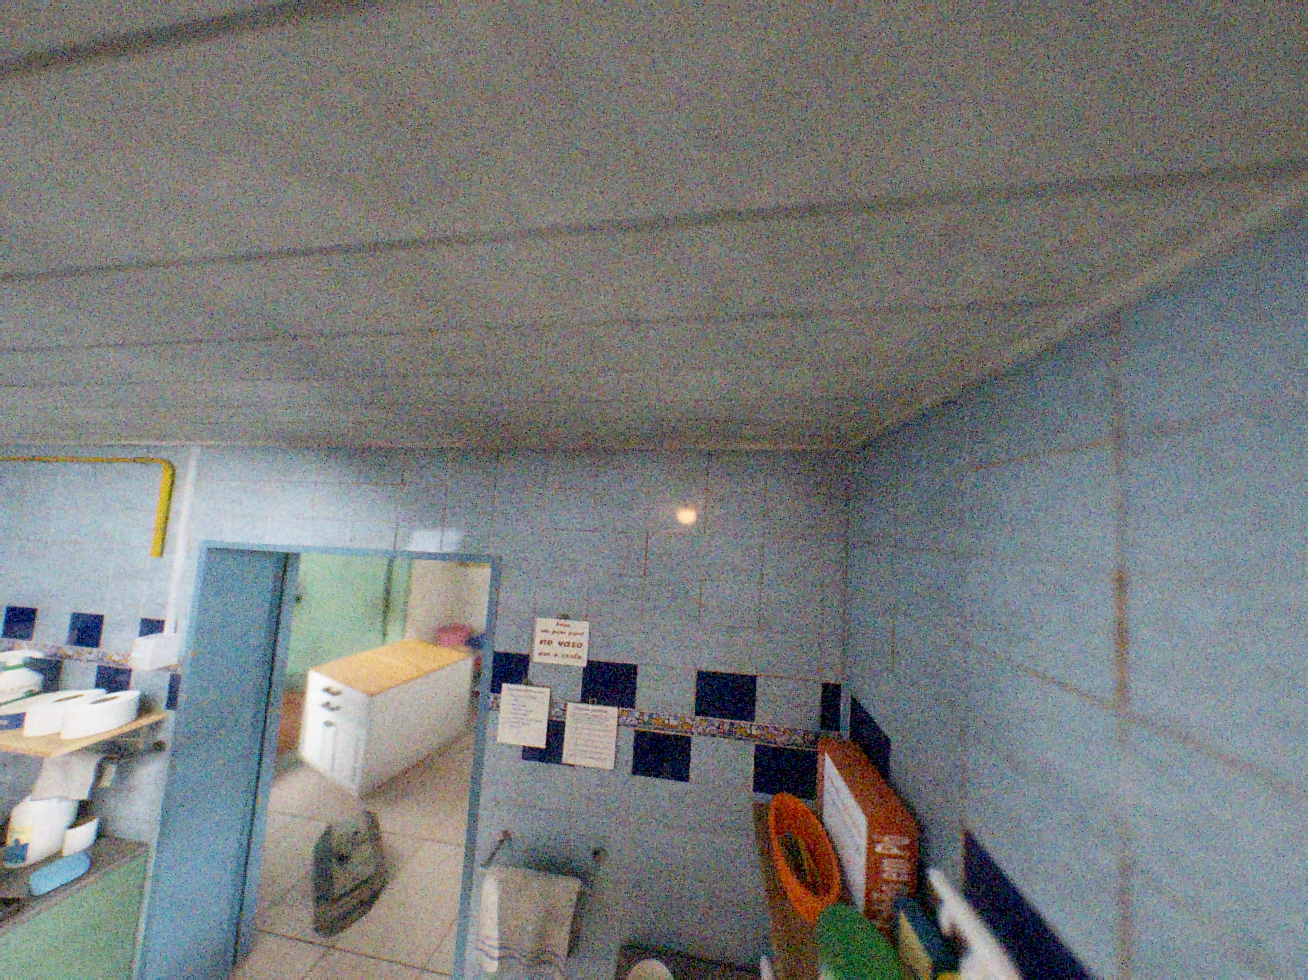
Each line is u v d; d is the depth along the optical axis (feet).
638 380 1.449
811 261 0.768
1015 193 0.602
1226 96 0.458
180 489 3.270
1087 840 0.866
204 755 3.240
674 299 0.915
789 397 1.577
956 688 1.335
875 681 1.945
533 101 0.492
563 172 0.591
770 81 0.460
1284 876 0.579
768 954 2.329
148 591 3.239
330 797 5.784
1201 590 0.694
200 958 3.292
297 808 5.547
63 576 3.390
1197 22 0.394
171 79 0.481
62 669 3.312
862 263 0.768
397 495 2.950
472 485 2.863
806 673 2.418
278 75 0.473
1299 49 0.413
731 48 0.430
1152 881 0.743
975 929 0.990
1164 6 0.383
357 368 1.428
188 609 3.160
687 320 1.009
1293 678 0.581
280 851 4.841
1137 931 0.761
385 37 0.431
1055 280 0.798
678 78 0.460
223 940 3.449
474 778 2.687
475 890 2.627
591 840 2.537
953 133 0.512
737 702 2.465
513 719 2.654
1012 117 0.490
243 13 0.415
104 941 2.834
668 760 2.502
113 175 0.626
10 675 2.979
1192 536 0.711
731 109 0.493
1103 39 0.410
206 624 3.204
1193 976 0.674
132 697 2.948
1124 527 0.828
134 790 3.106
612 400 1.700
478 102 0.495
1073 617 0.929
